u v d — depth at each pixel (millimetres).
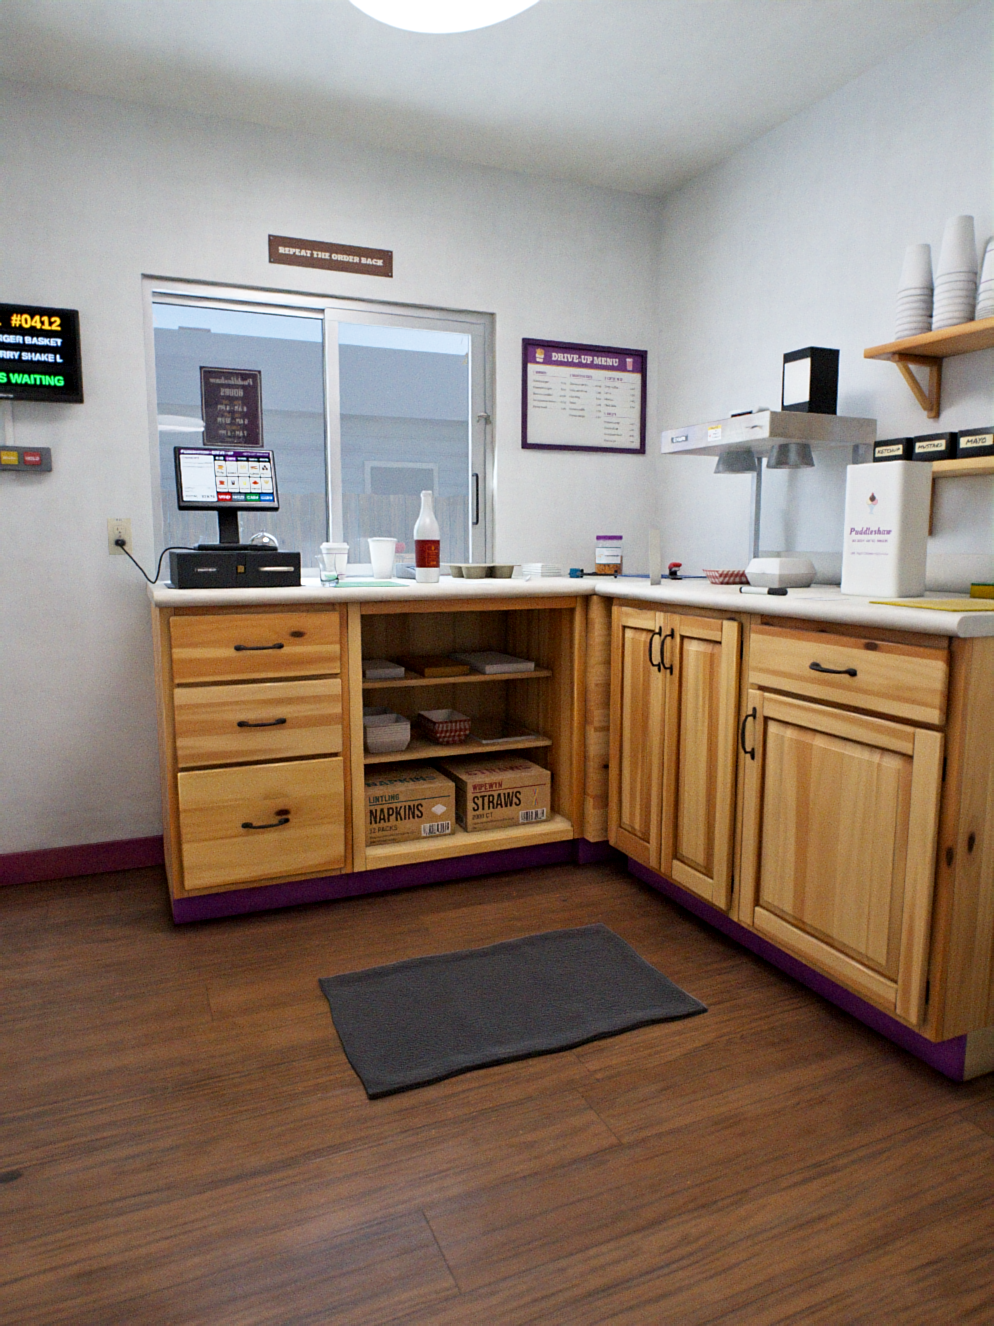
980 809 1666
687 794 2383
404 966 2212
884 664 1741
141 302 2708
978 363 2194
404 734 2856
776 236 2826
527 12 2188
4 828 2736
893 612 1699
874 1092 1716
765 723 2091
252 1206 1419
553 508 3367
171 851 2369
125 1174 1489
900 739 1715
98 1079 1754
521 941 2349
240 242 2801
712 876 2314
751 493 2854
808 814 1961
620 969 2205
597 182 3240
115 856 2867
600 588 2716
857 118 2497
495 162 3069
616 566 3278
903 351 2205
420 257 3040
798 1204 1424
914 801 1691
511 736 3039
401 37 2298
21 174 2539
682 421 3347
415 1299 1244
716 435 2472
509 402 3240
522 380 3238
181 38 2298
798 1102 1686
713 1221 1389
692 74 2480
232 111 2697
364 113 2713
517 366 3235
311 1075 1772
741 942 2352
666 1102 1688
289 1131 1602
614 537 3263
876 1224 1381
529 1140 1580
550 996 2073
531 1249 1334
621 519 3493
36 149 2546
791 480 2826
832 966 1915
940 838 1665
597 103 2649
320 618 2432
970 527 2241
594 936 2388
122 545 2738
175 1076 1766
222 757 2371
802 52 2362
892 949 1767
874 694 1768
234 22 2228
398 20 2080
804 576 2480
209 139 2727
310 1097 1701
